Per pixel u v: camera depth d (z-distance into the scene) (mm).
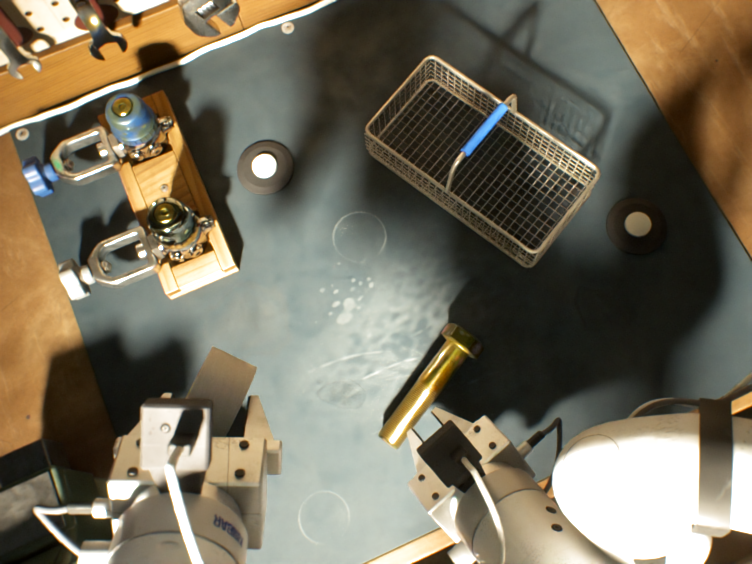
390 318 870
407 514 815
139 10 869
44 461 764
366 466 829
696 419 564
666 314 861
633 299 866
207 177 922
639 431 576
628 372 845
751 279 868
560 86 937
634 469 559
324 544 810
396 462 829
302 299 879
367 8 974
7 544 715
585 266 878
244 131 936
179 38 937
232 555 478
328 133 932
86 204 918
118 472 511
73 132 943
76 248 904
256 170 913
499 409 840
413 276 882
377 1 976
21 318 888
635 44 952
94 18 801
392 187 911
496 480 681
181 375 861
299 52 962
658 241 878
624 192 899
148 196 895
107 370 866
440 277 880
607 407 836
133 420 850
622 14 963
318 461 832
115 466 515
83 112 950
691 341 852
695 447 546
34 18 820
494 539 648
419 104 938
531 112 930
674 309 862
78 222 913
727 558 1435
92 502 523
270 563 807
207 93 951
